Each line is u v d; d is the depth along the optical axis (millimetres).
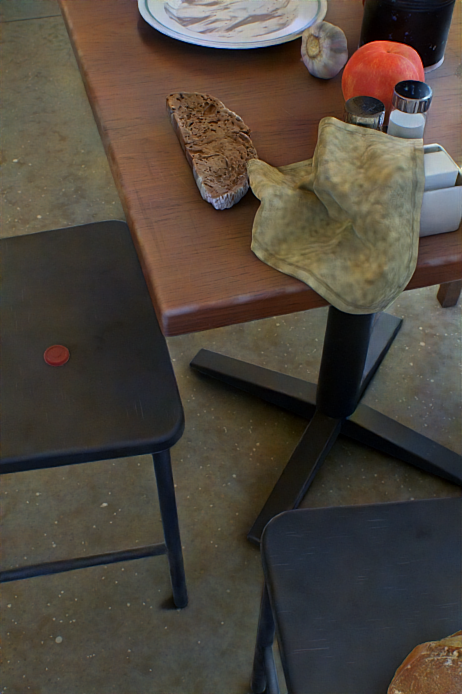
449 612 814
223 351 1653
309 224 728
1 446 936
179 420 969
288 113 866
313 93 894
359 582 834
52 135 2153
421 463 1447
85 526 1379
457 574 842
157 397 990
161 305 670
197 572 1328
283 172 789
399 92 763
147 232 730
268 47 960
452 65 942
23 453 930
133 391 995
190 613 1281
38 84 2322
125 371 1016
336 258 695
